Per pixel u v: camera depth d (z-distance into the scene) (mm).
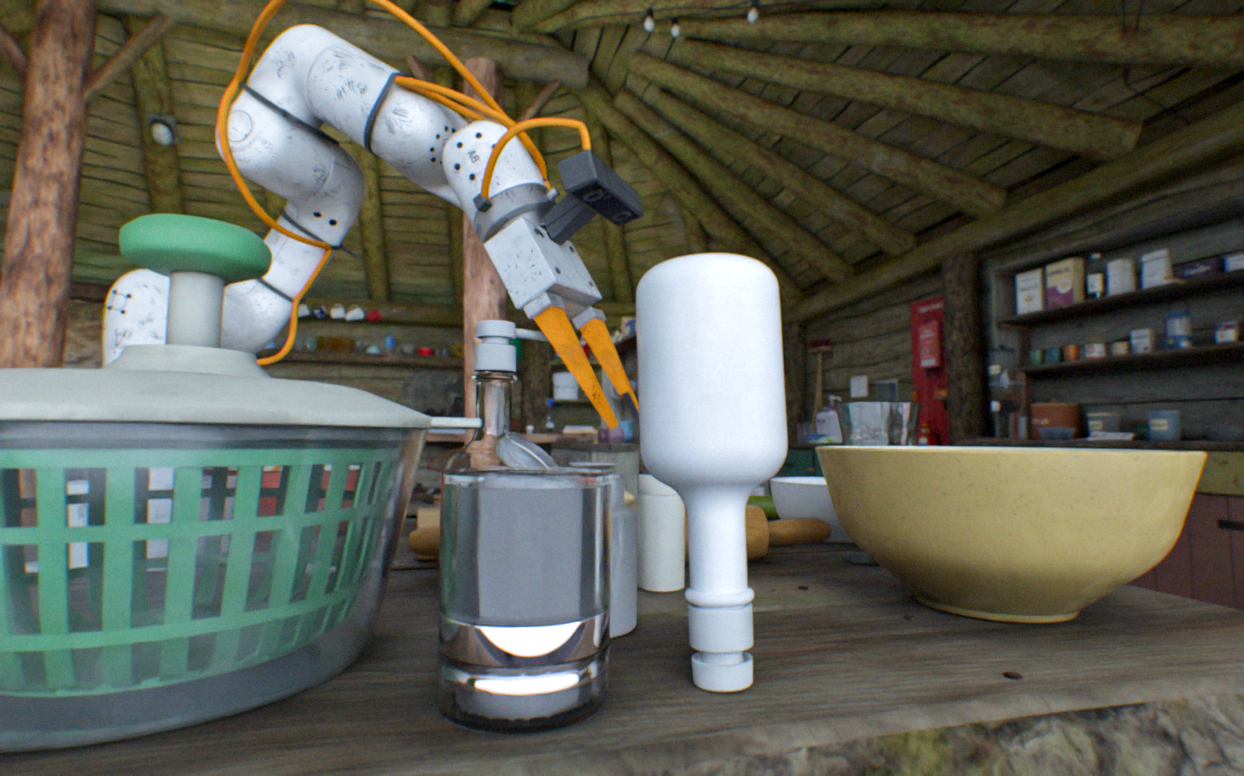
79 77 3375
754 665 373
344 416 308
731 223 5323
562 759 261
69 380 271
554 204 614
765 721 298
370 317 5590
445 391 5929
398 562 662
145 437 276
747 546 665
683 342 329
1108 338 3253
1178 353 2732
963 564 437
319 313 5475
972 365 3913
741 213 5299
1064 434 3065
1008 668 372
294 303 772
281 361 5620
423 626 440
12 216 3226
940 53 3232
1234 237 2766
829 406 5616
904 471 443
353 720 293
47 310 3236
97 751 266
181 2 3507
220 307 377
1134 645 419
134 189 4709
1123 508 405
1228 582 2346
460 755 262
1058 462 399
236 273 375
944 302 4070
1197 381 2872
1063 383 3476
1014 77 3189
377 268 5459
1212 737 344
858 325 5264
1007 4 2883
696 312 329
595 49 4215
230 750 265
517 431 6139
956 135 3658
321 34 649
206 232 351
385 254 5425
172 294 365
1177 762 333
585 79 4151
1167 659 394
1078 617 483
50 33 3309
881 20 3070
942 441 4307
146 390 271
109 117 4267
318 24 3694
